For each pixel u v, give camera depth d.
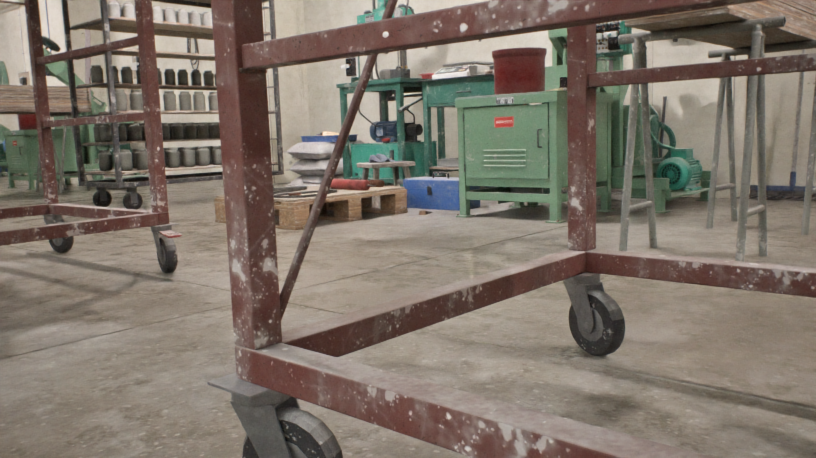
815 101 2.711
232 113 0.767
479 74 4.808
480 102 3.502
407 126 5.257
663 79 1.226
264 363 0.784
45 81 2.850
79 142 4.797
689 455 0.508
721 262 1.204
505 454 0.578
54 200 2.904
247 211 0.775
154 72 2.329
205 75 5.326
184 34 5.162
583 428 0.559
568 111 1.344
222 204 3.748
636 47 2.338
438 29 0.580
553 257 1.305
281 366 0.764
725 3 0.446
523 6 0.526
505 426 0.575
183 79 5.178
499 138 3.460
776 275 1.138
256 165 0.780
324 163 5.523
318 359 0.755
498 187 3.862
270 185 0.795
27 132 7.194
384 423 0.668
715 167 2.961
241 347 0.811
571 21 0.503
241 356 0.812
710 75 1.174
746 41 2.725
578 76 1.322
